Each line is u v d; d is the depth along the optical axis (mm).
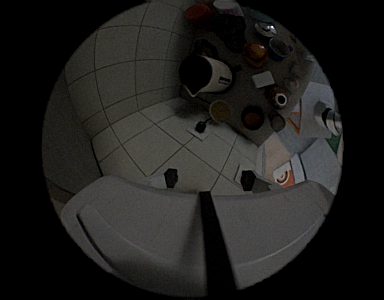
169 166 236
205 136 332
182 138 310
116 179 53
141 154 234
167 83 382
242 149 359
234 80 288
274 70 162
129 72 193
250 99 313
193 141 315
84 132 147
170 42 196
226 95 371
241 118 357
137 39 105
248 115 354
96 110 172
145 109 369
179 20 100
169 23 101
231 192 227
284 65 113
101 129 229
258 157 371
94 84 112
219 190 225
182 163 252
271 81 158
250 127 367
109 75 139
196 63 175
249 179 69
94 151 181
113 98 210
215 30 93
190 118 403
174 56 276
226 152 322
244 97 325
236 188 238
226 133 399
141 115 336
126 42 89
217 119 364
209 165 272
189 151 284
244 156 335
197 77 202
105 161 182
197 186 220
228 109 309
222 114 335
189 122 377
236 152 337
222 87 287
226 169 275
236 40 115
